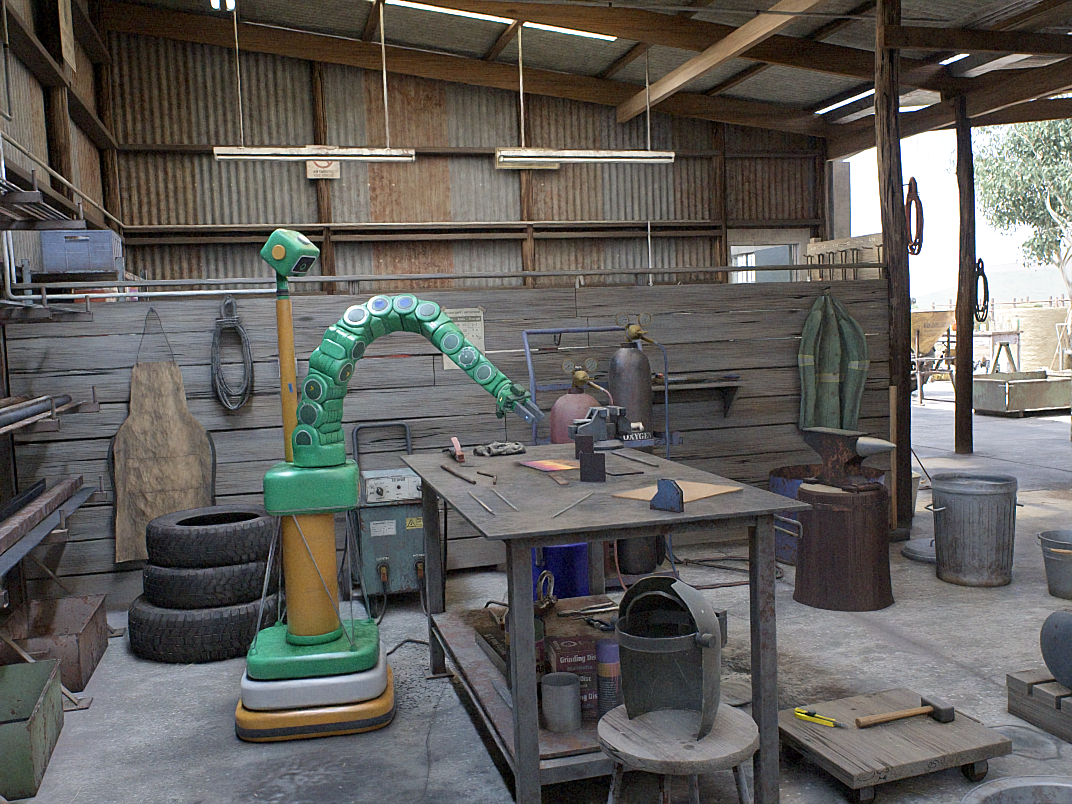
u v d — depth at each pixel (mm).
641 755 1853
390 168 9241
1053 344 17669
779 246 10794
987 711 3101
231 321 4581
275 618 3997
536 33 8530
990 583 4468
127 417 4536
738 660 3646
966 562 4486
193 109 8757
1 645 3500
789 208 10361
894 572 4783
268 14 8528
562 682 2587
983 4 7082
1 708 3231
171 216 8762
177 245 8806
